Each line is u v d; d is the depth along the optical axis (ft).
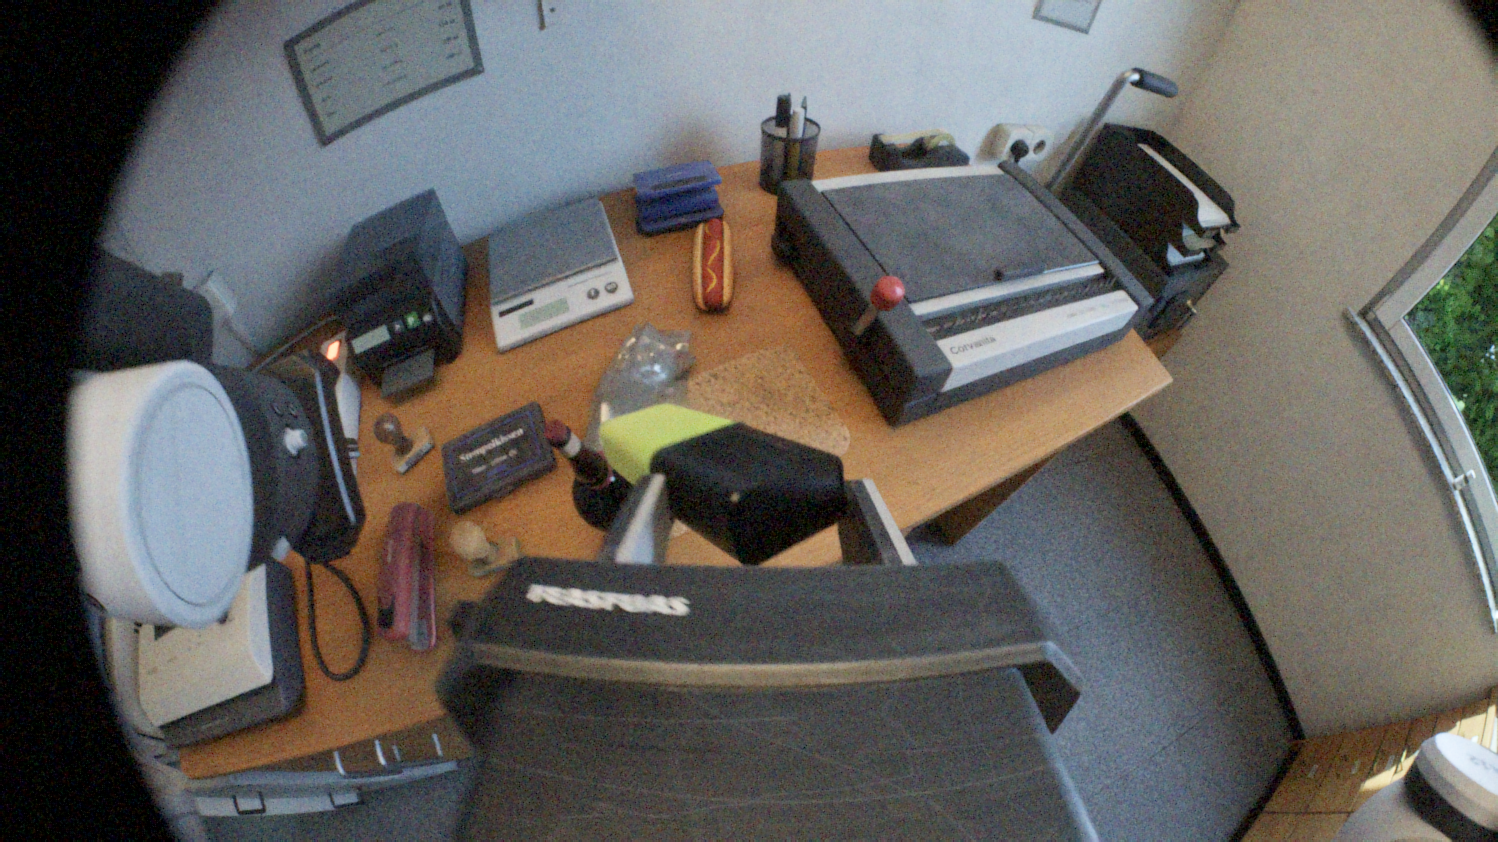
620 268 1.635
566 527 1.248
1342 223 2.276
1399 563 2.403
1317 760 2.879
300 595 0.929
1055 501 4.782
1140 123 3.177
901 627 0.235
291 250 1.131
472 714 0.196
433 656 0.992
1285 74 2.075
